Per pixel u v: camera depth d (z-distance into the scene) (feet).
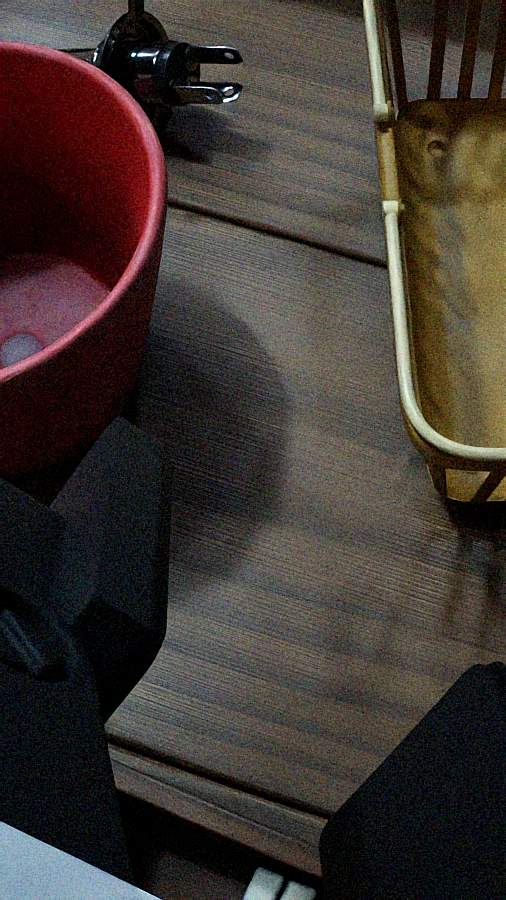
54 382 1.049
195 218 1.409
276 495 1.294
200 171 1.431
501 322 1.345
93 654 0.315
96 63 1.335
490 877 0.379
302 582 1.262
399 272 1.072
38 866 0.191
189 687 1.228
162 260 1.391
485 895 0.375
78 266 1.360
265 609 1.253
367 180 1.422
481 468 1.037
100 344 1.051
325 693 1.223
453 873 0.398
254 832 1.047
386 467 1.302
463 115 1.425
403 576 1.262
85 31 1.509
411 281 1.244
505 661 1.229
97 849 0.241
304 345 1.351
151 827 1.164
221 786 1.195
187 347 1.354
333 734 1.208
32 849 0.194
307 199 1.414
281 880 1.071
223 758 1.203
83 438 1.260
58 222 1.323
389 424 1.318
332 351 1.348
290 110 1.458
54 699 0.276
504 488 1.274
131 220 1.186
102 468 0.396
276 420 1.322
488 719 0.436
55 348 1.006
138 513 0.366
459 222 1.389
